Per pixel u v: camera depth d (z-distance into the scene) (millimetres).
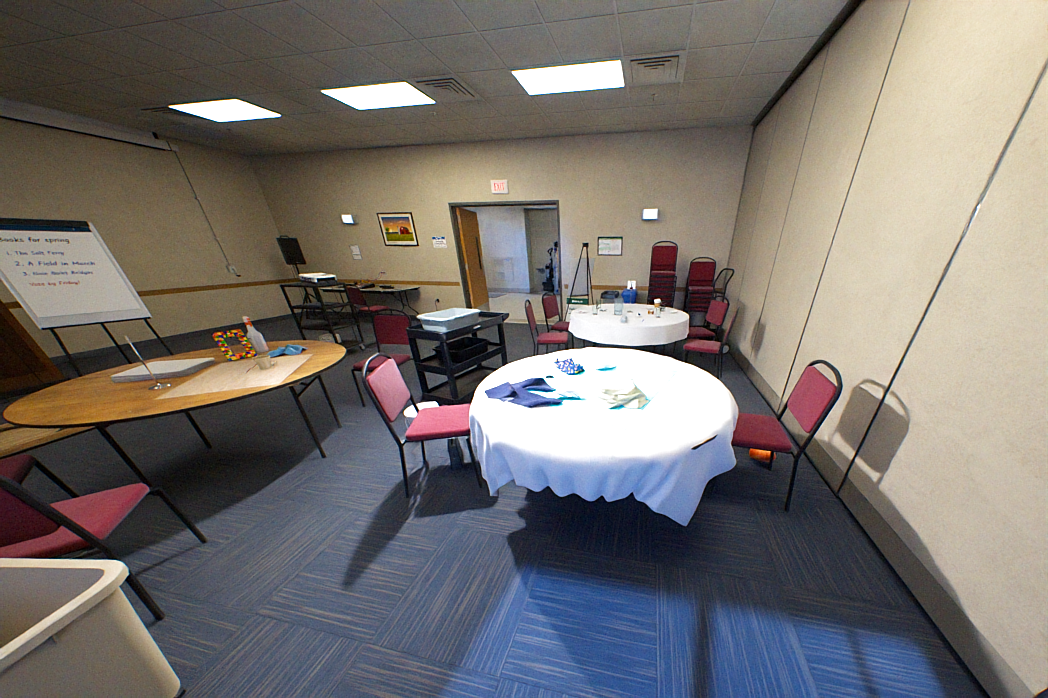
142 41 2782
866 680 1191
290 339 5578
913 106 1689
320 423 2920
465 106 4046
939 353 1418
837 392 1579
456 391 2854
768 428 1961
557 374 2078
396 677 1196
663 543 1742
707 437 1388
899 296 1671
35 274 3070
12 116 3881
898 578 1560
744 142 4700
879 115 1949
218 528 1828
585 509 1967
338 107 4084
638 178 5151
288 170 6191
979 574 1181
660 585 1525
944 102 1504
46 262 3110
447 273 6508
